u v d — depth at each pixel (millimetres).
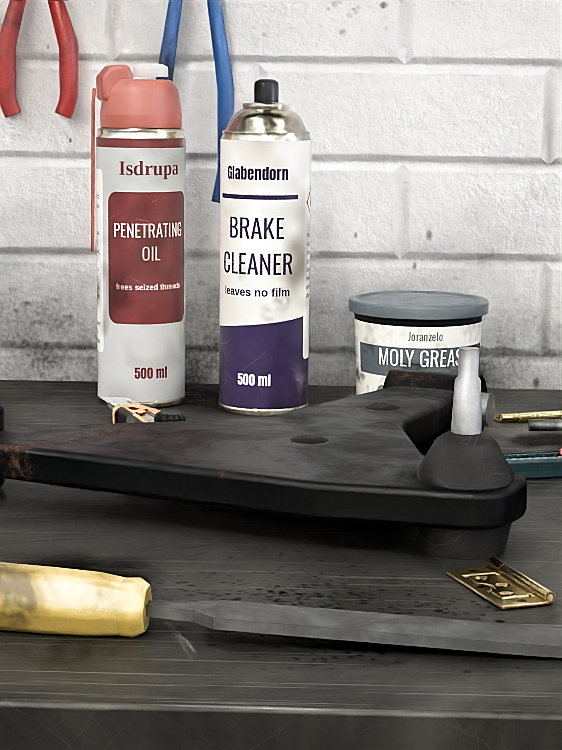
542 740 637
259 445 929
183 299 1233
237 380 1201
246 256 1183
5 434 950
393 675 675
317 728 639
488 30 1308
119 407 1149
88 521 907
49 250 1348
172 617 716
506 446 1108
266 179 1172
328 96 1321
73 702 643
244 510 868
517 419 1186
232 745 641
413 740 638
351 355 1353
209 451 913
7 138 1335
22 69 1326
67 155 1335
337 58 1315
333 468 875
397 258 1339
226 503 868
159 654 697
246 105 1185
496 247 1335
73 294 1353
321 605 765
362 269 1342
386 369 1204
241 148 1173
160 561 833
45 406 1227
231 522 908
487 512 829
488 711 638
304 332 1207
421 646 698
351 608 761
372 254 1340
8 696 647
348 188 1332
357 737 639
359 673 677
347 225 1337
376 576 811
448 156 1325
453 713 637
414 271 1341
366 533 889
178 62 1320
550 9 1303
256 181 1173
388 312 1191
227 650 703
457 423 846
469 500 828
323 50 1315
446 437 847
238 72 1320
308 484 847
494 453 842
